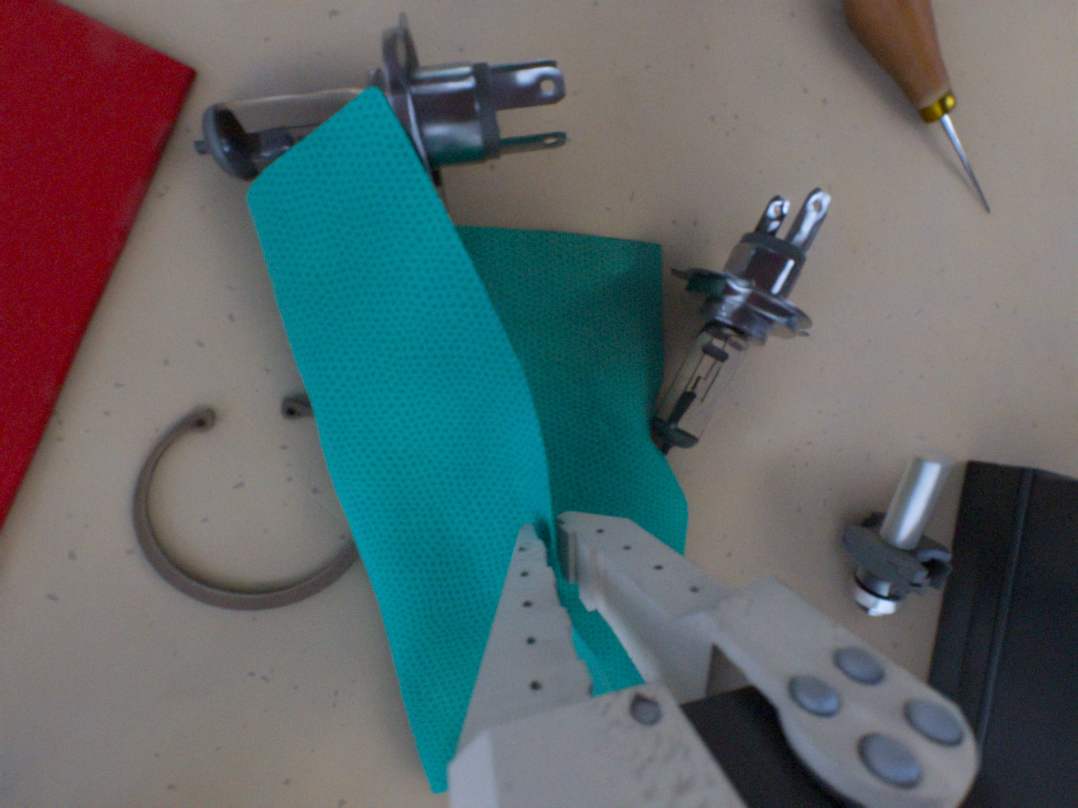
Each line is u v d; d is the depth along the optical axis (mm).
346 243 118
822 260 193
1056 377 242
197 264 128
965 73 213
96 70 117
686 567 107
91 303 119
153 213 125
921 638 220
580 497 157
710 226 176
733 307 148
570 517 132
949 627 217
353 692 145
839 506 201
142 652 128
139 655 128
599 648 168
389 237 116
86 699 125
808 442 195
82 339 120
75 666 124
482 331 119
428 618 134
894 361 207
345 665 144
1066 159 237
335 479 131
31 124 114
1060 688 182
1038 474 202
